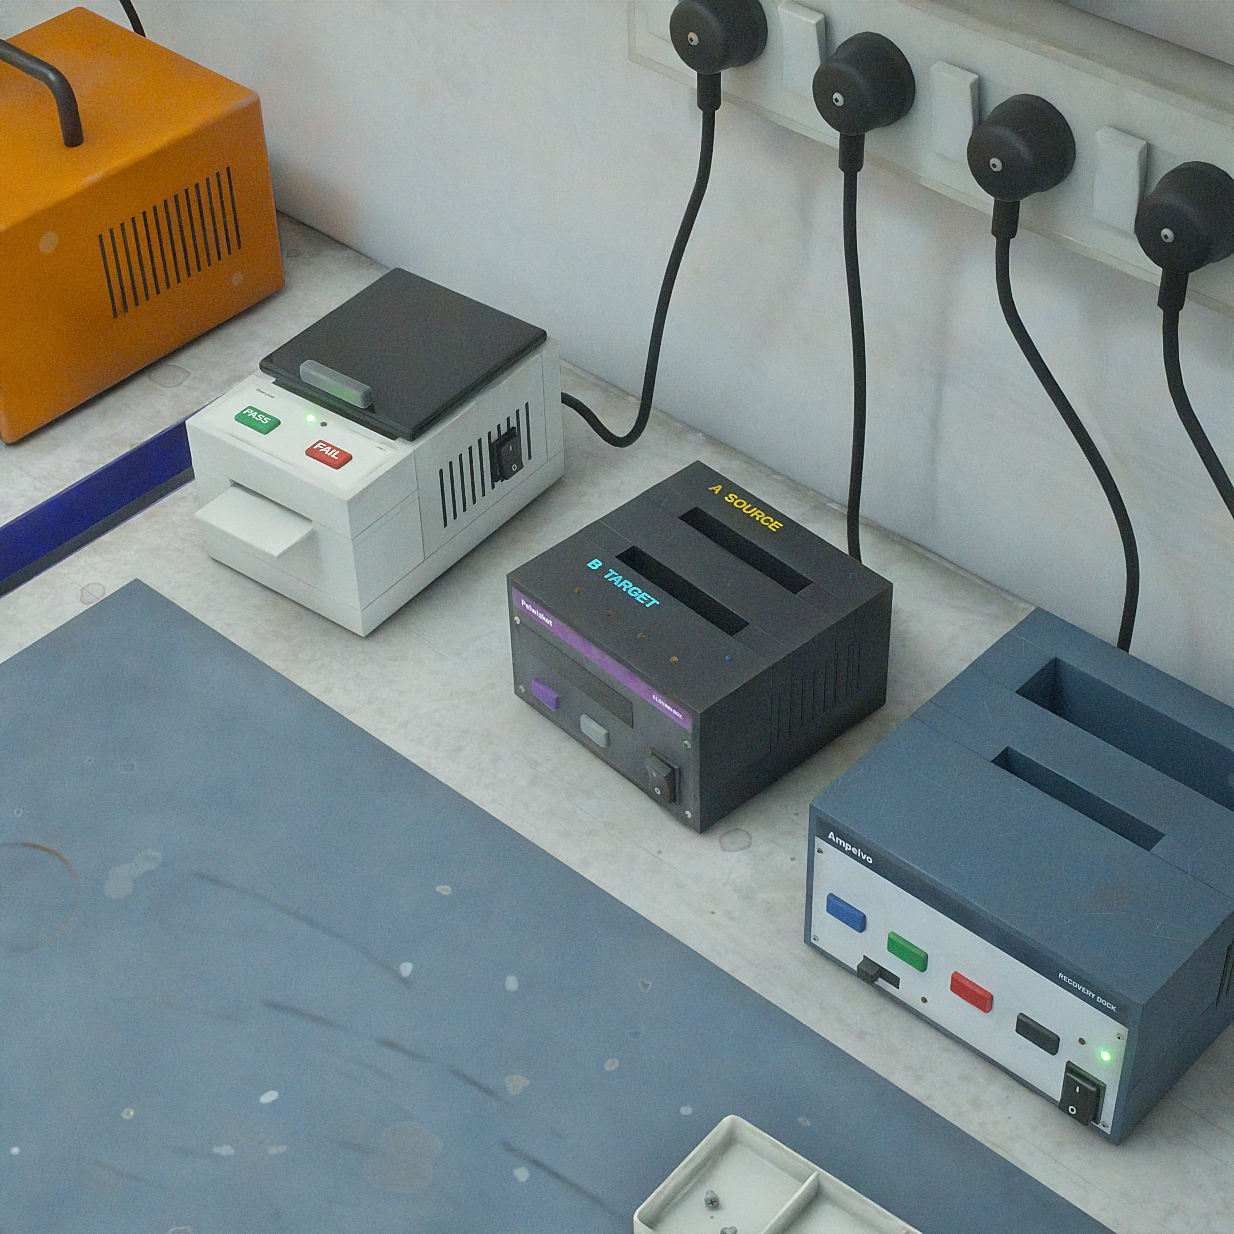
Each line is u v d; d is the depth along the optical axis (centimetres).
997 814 93.2
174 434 127.1
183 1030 97.0
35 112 126.3
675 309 122.1
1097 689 98.9
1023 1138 92.3
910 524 118.2
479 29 121.4
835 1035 96.2
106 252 124.2
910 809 93.5
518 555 118.4
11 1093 94.9
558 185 123.4
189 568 118.3
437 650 113.5
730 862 103.2
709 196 116.0
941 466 114.5
